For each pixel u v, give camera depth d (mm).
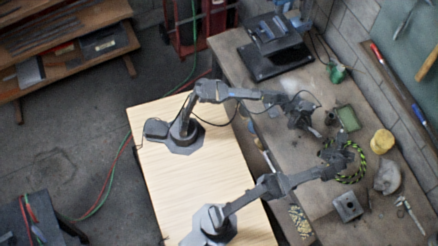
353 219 1805
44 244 1754
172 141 1986
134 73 3161
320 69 2183
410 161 1952
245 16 3356
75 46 2901
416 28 1529
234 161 1953
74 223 2651
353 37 2046
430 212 1812
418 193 1859
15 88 2723
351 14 1976
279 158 1944
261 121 2033
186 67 3239
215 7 2949
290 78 2152
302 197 1856
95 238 2609
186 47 3237
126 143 2922
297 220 2467
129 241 2609
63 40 2490
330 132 2010
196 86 1644
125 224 2662
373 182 1889
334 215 1816
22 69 2805
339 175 1895
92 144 2925
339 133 1656
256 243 1774
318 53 2233
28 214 1817
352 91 2123
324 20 2249
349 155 1691
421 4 1438
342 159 1577
